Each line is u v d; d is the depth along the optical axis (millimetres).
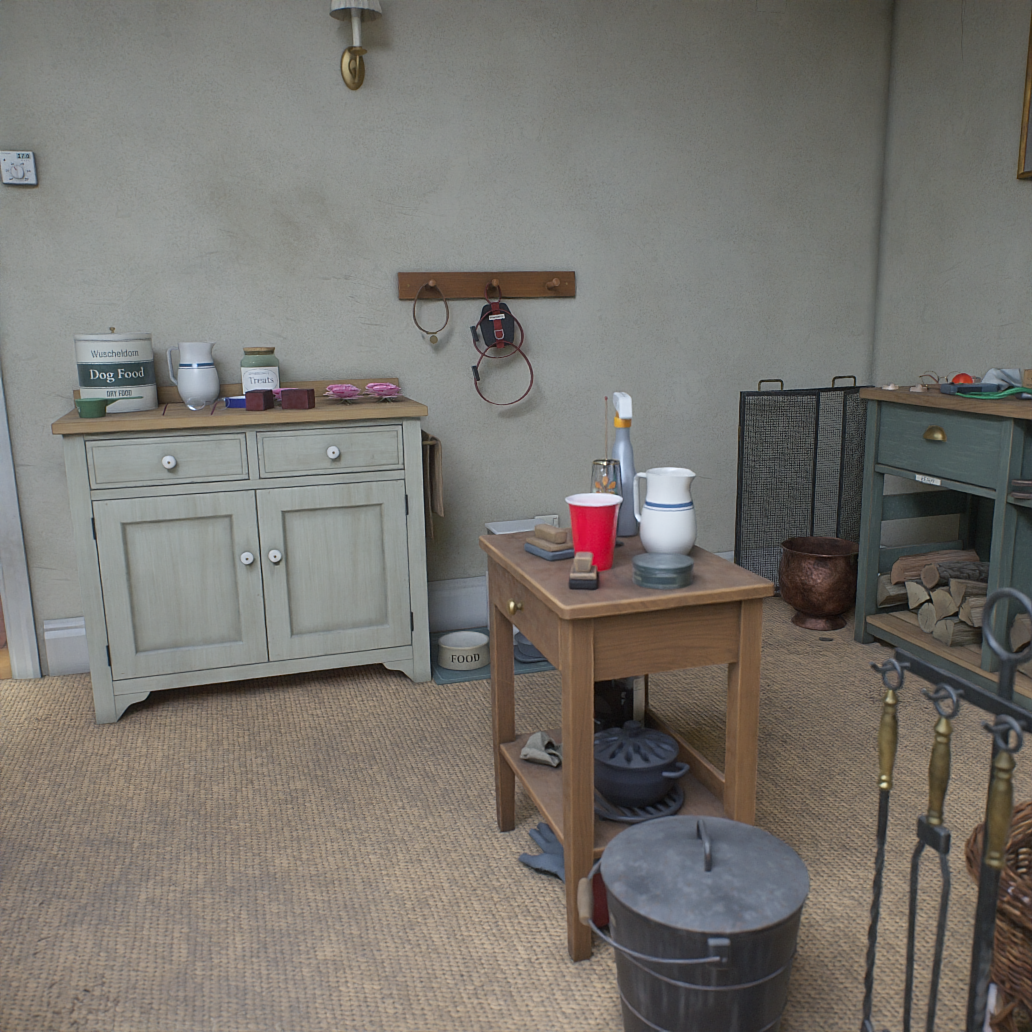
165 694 2742
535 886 1798
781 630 3187
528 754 1837
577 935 1573
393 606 2725
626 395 1834
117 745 2421
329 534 2634
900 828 1973
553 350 3185
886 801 1198
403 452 2653
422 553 2720
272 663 2655
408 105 2895
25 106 2602
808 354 3476
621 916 1314
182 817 2068
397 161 2918
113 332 2635
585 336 3209
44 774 2274
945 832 1094
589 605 1437
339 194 2887
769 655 2962
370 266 2956
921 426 2721
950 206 3126
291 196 2848
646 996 1313
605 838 1583
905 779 2176
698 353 3345
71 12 2590
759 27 3175
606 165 3114
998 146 2919
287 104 2795
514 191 3042
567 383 3223
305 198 2861
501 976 1556
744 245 3315
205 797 2152
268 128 2793
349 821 2039
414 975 1563
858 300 3493
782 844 1414
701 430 3408
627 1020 1378
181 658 2577
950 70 3078
